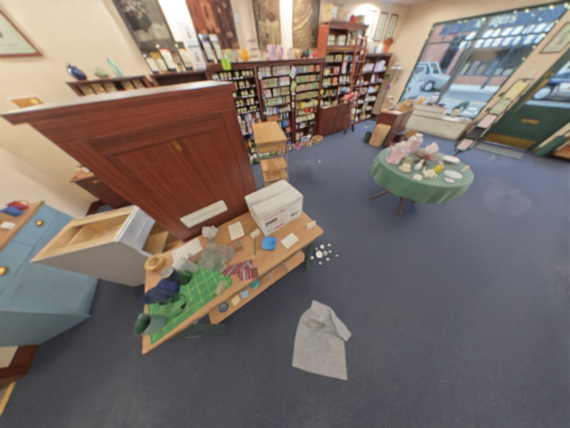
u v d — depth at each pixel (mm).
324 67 3284
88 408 1024
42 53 1567
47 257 990
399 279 1548
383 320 1310
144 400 1043
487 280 1483
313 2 2632
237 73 2495
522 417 902
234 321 1367
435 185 1494
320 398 1015
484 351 1125
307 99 3843
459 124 3783
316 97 3769
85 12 1566
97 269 1238
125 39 1812
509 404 941
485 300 1363
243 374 1119
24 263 1189
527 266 1554
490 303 1343
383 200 2421
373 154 3592
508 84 3198
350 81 3995
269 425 945
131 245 1165
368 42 3667
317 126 4292
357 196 2524
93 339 1309
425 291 1451
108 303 1521
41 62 1594
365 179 2865
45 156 2003
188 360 1188
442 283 1492
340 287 1530
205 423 962
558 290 1378
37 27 1471
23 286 1127
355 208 2325
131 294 1576
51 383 1119
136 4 1696
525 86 1878
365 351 1174
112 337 1315
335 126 4539
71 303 1346
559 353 1086
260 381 1089
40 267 1272
